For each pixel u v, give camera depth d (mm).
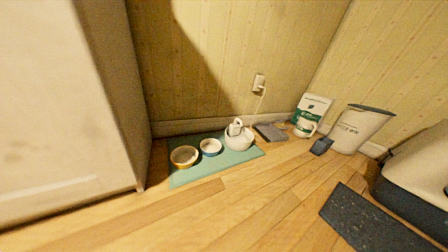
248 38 614
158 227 301
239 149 632
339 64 942
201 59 552
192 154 552
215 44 549
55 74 161
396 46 704
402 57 690
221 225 327
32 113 173
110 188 289
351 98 896
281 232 334
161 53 468
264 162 599
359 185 558
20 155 188
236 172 509
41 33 140
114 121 223
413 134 678
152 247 268
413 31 653
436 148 368
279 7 612
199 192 402
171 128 642
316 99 1004
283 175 542
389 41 725
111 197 346
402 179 412
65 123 190
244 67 691
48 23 139
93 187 267
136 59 440
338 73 952
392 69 723
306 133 912
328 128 1033
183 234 297
